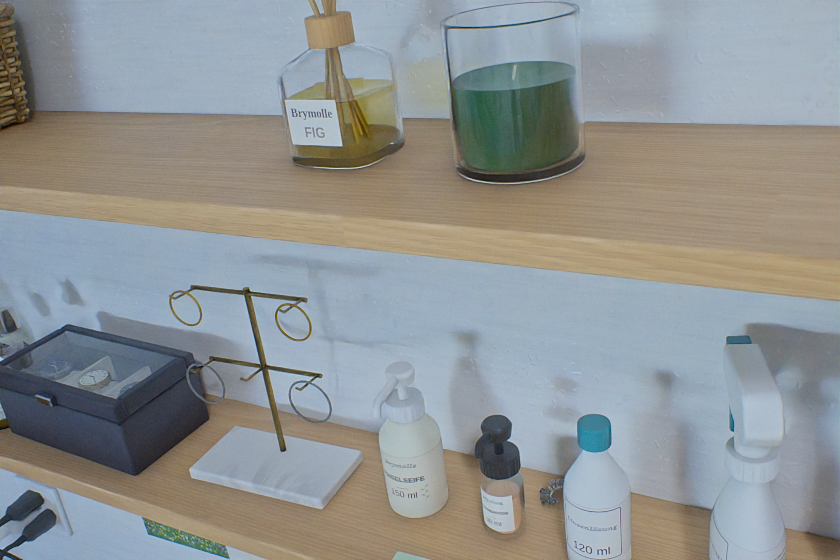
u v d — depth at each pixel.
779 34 0.512
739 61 0.530
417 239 0.458
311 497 0.741
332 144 0.548
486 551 0.672
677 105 0.560
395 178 0.527
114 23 0.774
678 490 0.693
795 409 0.612
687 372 0.642
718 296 0.604
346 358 0.815
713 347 0.623
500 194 0.478
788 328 0.589
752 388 0.519
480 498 0.730
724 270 0.382
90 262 0.948
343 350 0.812
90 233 0.925
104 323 0.986
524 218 0.441
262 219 0.508
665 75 0.555
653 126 0.561
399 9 0.628
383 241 0.470
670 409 0.664
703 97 0.550
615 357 0.668
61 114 0.840
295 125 0.556
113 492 0.801
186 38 0.740
